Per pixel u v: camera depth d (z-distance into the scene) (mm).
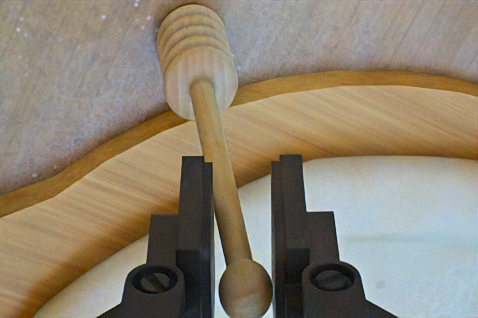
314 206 365
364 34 371
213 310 282
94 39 359
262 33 366
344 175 365
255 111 368
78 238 379
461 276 401
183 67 337
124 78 366
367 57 375
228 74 341
